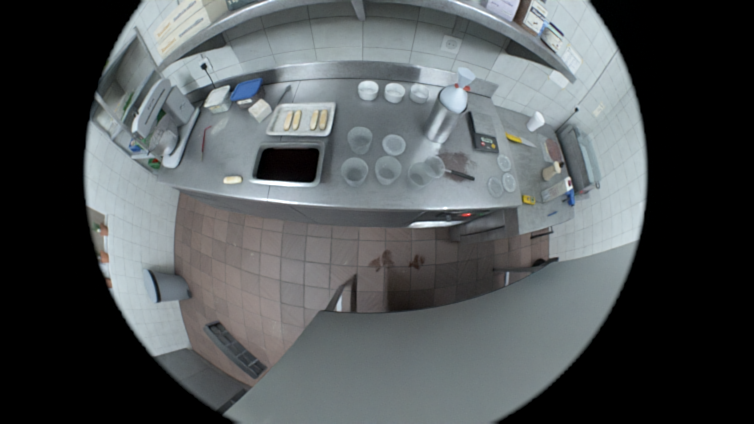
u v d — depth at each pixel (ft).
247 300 3.706
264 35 1.801
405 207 1.939
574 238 2.831
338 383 0.525
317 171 1.925
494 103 2.819
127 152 1.638
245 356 2.667
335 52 2.243
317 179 1.892
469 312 1.535
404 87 2.606
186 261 3.822
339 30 1.899
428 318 1.652
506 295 1.640
